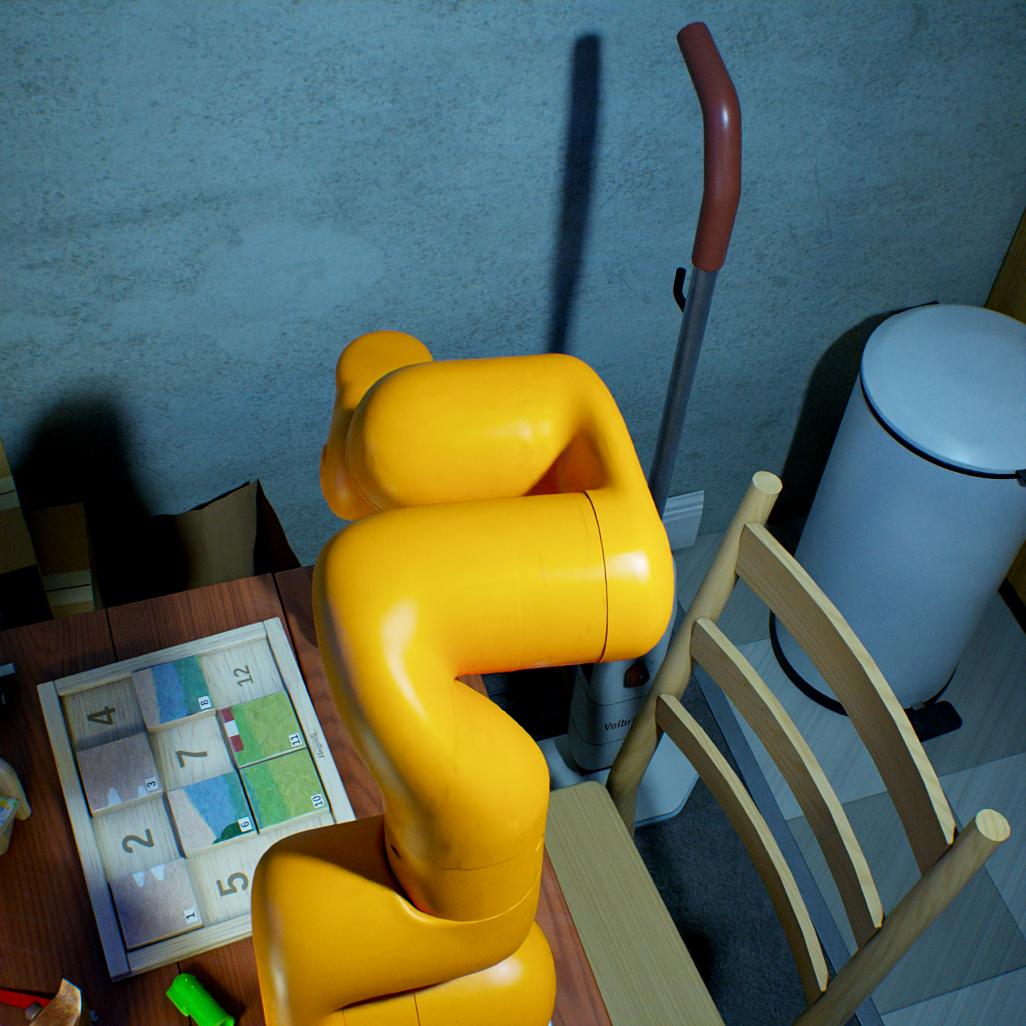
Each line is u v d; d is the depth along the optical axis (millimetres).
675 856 2076
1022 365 1853
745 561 1335
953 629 2068
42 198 1532
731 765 2175
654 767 2118
